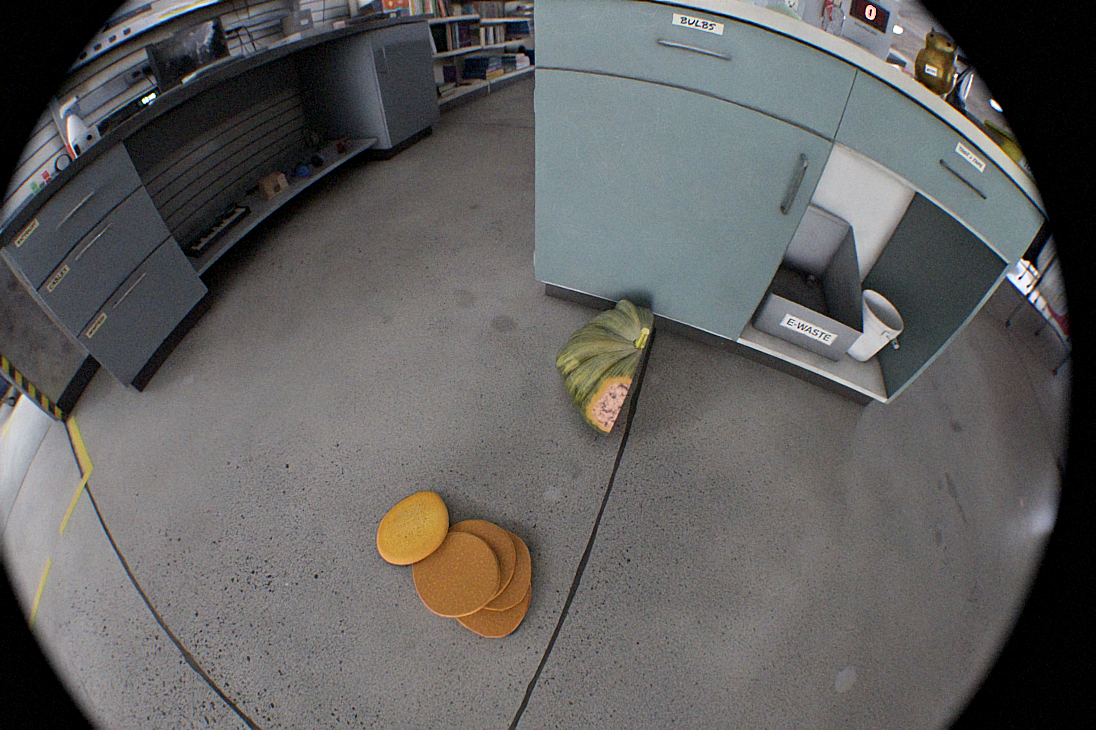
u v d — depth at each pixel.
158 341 0.944
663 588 0.646
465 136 2.065
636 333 0.793
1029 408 0.756
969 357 0.978
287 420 0.886
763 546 0.672
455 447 0.842
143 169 0.924
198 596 0.590
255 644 0.551
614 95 0.539
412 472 0.807
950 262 0.504
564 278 0.960
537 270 0.975
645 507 0.749
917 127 0.281
